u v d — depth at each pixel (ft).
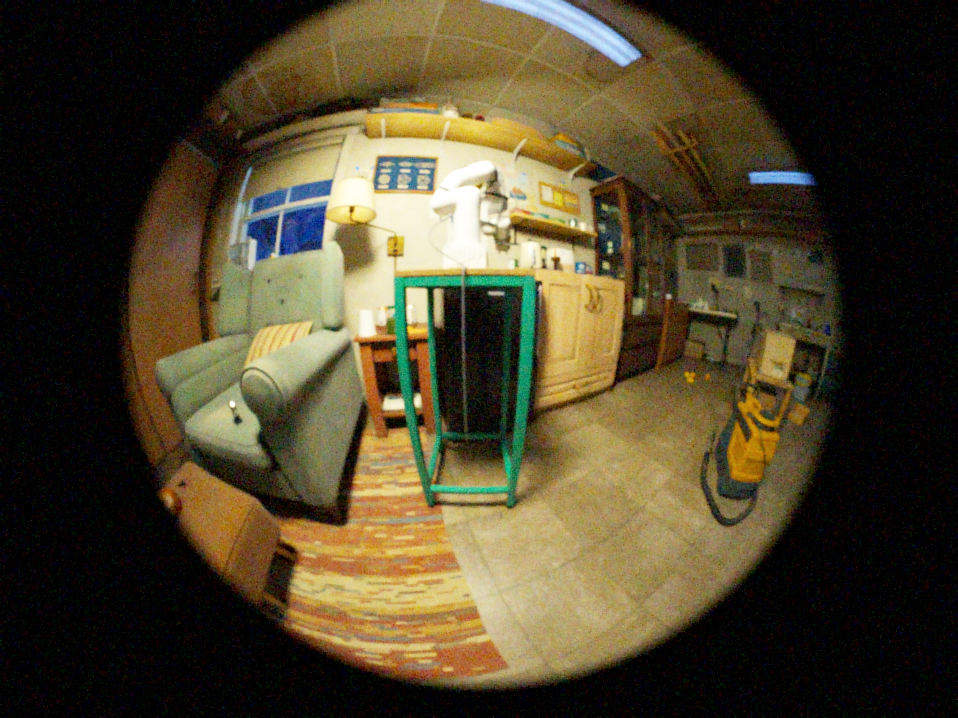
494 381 3.201
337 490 1.410
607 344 4.359
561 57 1.381
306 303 2.631
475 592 0.829
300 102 1.458
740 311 4.791
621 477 2.121
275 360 1.049
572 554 1.163
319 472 1.219
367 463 2.492
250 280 2.176
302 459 1.079
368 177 3.360
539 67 1.827
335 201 2.213
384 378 3.971
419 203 3.893
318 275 2.704
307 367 1.404
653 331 5.429
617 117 2.832
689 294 7.737
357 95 2.160
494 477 2.492
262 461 0.867
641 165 4.657
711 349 6.553
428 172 3.751
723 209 4.384
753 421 0.932
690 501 1.176
